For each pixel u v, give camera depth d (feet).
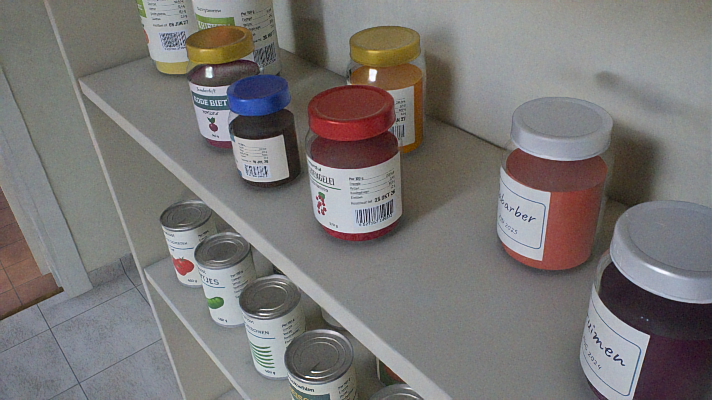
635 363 1.020
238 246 2.762
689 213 1.036
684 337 0.977
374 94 1.506
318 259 1.549
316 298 1.510
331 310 1.466
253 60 2.246
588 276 1.430
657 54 1.421
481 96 1.919
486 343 1.289
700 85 1.372
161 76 2.589
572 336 1.288
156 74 2.611
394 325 1.349
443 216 1.657
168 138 2.134
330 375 2.140
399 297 1.419
